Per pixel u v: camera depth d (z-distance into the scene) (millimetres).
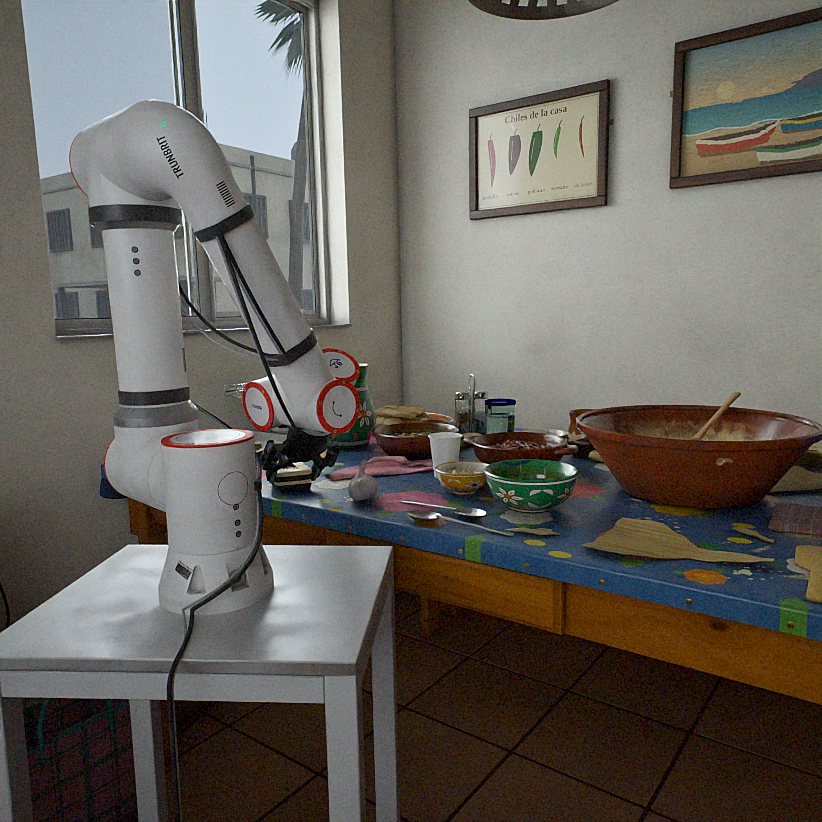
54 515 1577
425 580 1123
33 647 786
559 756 1712
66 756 1402
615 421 1408
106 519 1680
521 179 2232
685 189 1958
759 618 805
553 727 1829
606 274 2120
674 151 1944
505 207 2267
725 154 1880
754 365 1913
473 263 2385
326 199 2342
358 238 2364
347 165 2294
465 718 1876
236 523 875
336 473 1413
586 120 2086
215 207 845
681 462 1099
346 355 1165
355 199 2338
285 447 1246
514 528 1062
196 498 853
